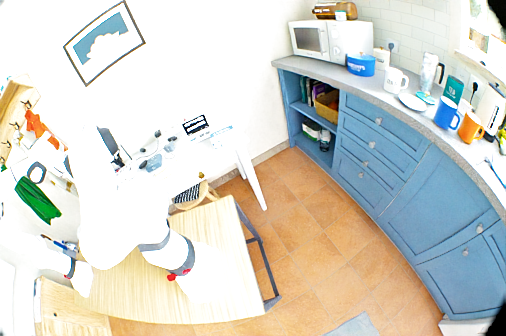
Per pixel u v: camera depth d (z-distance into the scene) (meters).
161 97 0.925
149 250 0.298
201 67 0.917
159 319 0.377
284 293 0.863
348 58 0.616
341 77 0.642
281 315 0.764
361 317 0.569
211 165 0.816
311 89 1.092
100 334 0.583
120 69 0.693
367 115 0.621
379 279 0.685
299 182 1.396
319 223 1.112
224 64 0.963
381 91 0.498
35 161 0.274
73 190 0.900
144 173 0.835
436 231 0.380
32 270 0.453
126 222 0.241
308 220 1.156
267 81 1.165
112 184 0.316
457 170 0.247
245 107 1.236
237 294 0.410
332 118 1.001
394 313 0.471
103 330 0.651
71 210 0.996
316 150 1.353
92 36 0.469
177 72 0.873
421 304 0.390
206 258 0.460
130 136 0.973
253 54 0.988
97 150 0.308
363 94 0.539
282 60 1.001
